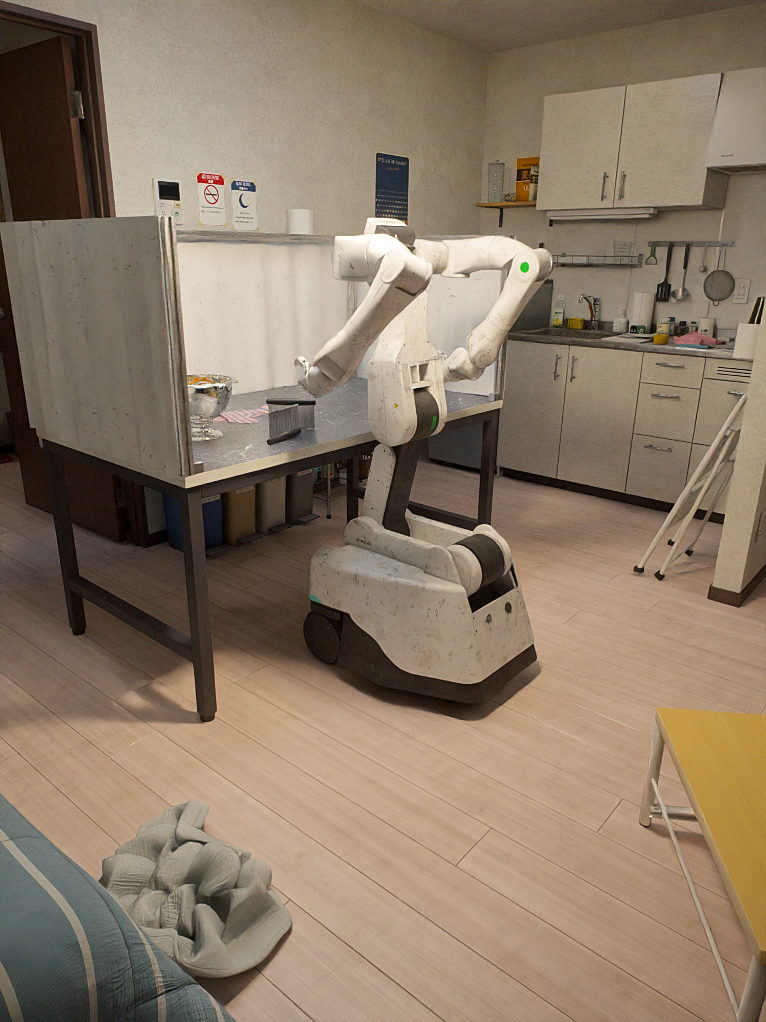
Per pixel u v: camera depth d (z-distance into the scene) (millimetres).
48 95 2779
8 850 989
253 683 2256
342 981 1333
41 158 2914
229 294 2745
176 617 2660
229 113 3114
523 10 3596
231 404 2671
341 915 1466
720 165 3355
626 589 2930
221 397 2108
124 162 2813
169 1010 920
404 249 1645
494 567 2117
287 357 3027
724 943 1416
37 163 2941
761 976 1068
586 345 3800
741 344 2605
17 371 3490
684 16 3655
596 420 3879
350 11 3488
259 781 1837
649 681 2293
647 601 2829
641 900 1509
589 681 2289
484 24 3819
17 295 2123
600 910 1485
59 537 2405
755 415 2584
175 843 1581
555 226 4360
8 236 2066
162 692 2204
